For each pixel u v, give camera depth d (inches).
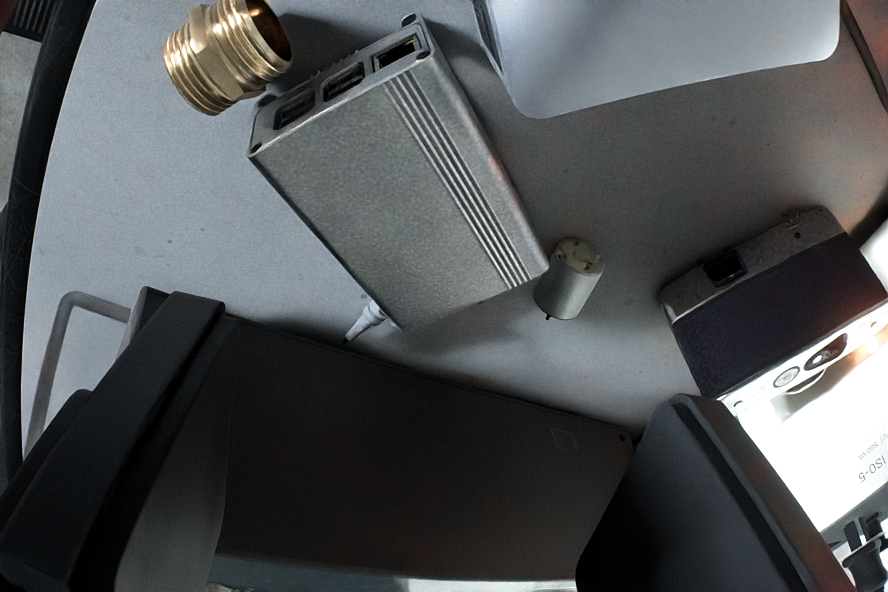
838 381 12.10
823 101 9.59
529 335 13.15
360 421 10.82
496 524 11.07
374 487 10.00
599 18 6.16
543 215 10.72
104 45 6.94
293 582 8.70
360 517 9.41
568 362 14.16
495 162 7.92
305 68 7.99
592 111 9.27
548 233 11.06
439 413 12.23
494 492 11.63
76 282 9.87
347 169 7.50
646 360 14.75
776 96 9.43
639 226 11.31
